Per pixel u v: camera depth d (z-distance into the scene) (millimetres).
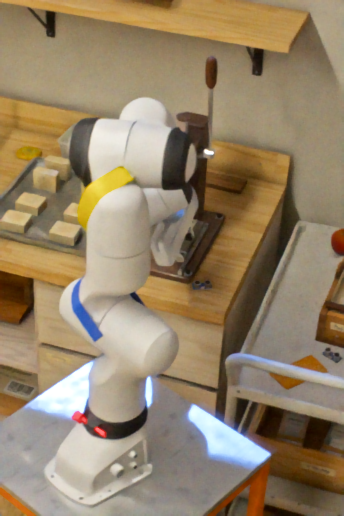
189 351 2544
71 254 2567
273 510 2643
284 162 2833
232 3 2620
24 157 2916
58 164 2809
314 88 2714
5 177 2841
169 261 2287
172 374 2606
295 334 2482
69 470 1991
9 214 2641
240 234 2670
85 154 1741
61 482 2015
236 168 2893
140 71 2855
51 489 2011
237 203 2787
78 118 2972
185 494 2017
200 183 2607
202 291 2471
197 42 2750
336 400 2305
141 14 2538
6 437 2117
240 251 2609
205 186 2666
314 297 2601
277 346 2444
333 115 2740
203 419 2184
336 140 2777
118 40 2823
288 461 2494
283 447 2473
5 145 2980
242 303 2639
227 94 2807
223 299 2450
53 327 2650
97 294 1812
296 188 2900
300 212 2940
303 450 2458
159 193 2125
